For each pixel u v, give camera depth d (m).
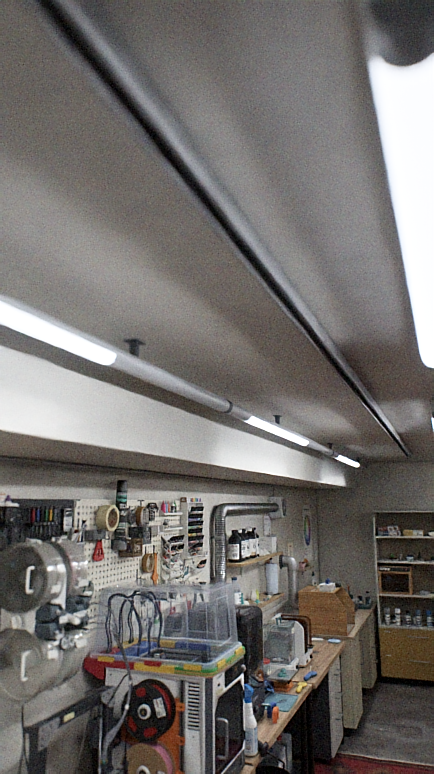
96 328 1.604
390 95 0.553
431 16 0.461
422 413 3.160
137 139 0.710
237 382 2.325
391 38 0.477
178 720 2.202
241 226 0.954
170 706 2.208
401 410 3.053
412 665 5.984
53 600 1.833
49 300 1.383
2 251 1.116
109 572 2.602
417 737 4.649
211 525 3.826
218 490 3.993
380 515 6.701
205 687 2.194
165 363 2.005
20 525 2.084
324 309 1.462
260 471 3.293
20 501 2.094
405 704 5.416
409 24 0.466
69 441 1.631
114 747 2.224
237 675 2.459
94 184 0.886
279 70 0.656
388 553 6.595
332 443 4.647
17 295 1.349
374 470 6.827
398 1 0.472
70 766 2.276
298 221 1.006
